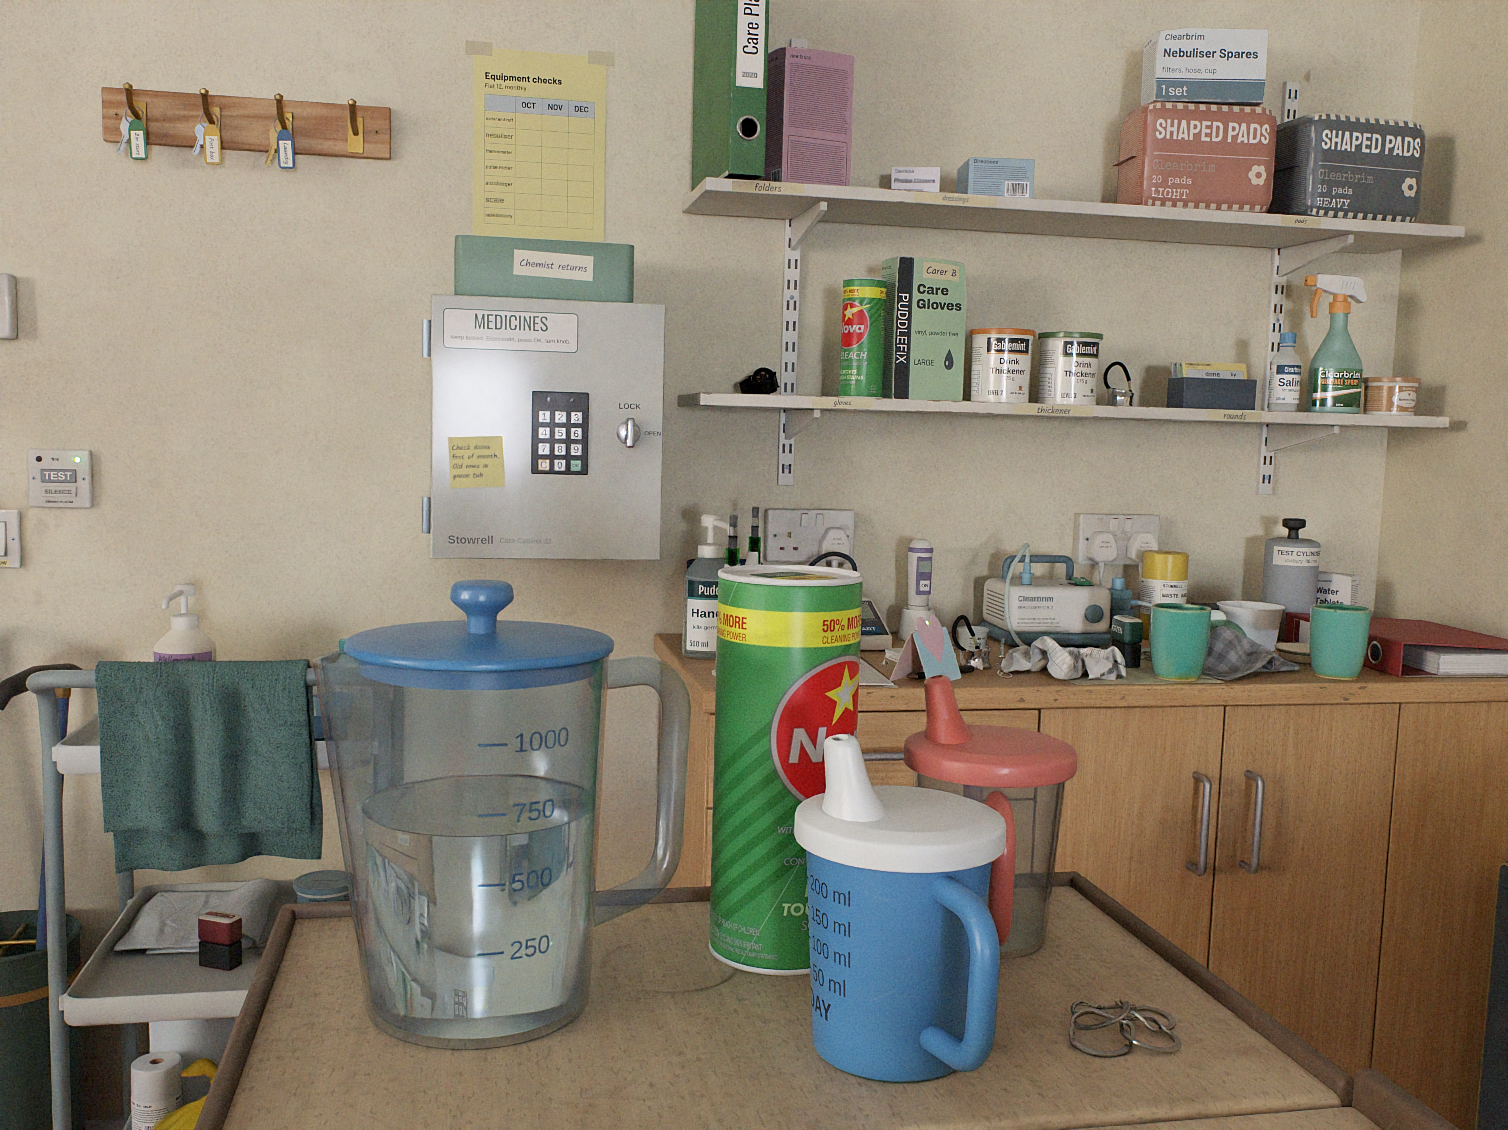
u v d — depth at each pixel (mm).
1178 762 1897
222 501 2067
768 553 2212
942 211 2059
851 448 2253
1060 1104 504
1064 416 2096
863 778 517
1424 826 1990
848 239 2213
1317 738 1937
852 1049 518
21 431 2000
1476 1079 2058
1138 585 2383
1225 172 2126
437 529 1881
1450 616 2288
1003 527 2321
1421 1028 2028
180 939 1872
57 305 1991
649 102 2126
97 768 1623
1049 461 2325
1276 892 1952
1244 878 1939
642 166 2135
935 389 2108
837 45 2174
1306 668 2034
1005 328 2071
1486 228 2211
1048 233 2253
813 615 598
